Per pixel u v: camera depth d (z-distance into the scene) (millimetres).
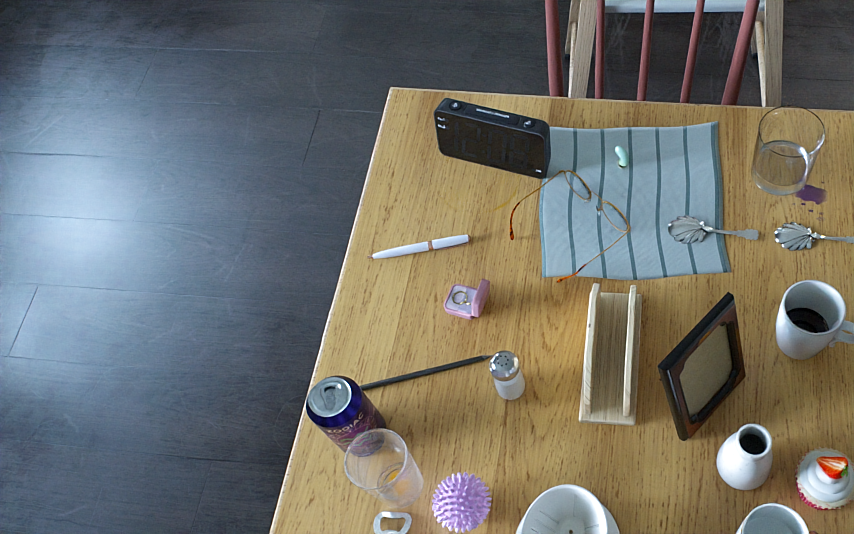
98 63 2266
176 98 2196
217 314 1889
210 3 2362
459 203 1122
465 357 1014
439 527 918
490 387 995
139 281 1934
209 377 1816
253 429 1757
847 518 913
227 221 2007
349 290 1062
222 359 1835
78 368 1833
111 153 2115
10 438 1758
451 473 947
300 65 2239
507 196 1126
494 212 1114
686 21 2285
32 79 2246
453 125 1109
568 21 2295
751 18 1281
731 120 1178
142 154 2110
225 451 1736
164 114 2171
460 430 970
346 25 2306
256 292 1913
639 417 973
